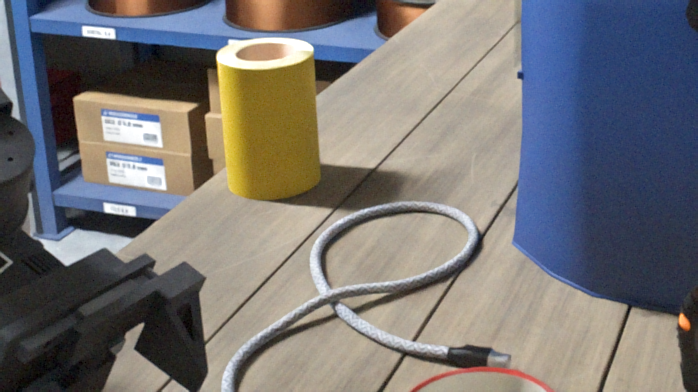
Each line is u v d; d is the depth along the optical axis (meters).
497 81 1.194
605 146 0.723
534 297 0.776
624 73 0.705
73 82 2.919
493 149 1.021
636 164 0.719
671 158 0.709
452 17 1.417
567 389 0.675
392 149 1.017
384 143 1.029
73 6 2.588
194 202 0.902
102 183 2.665
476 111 1.110
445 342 0.720
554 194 0.771
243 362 0.686
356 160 0.991
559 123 0.747
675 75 0.694
